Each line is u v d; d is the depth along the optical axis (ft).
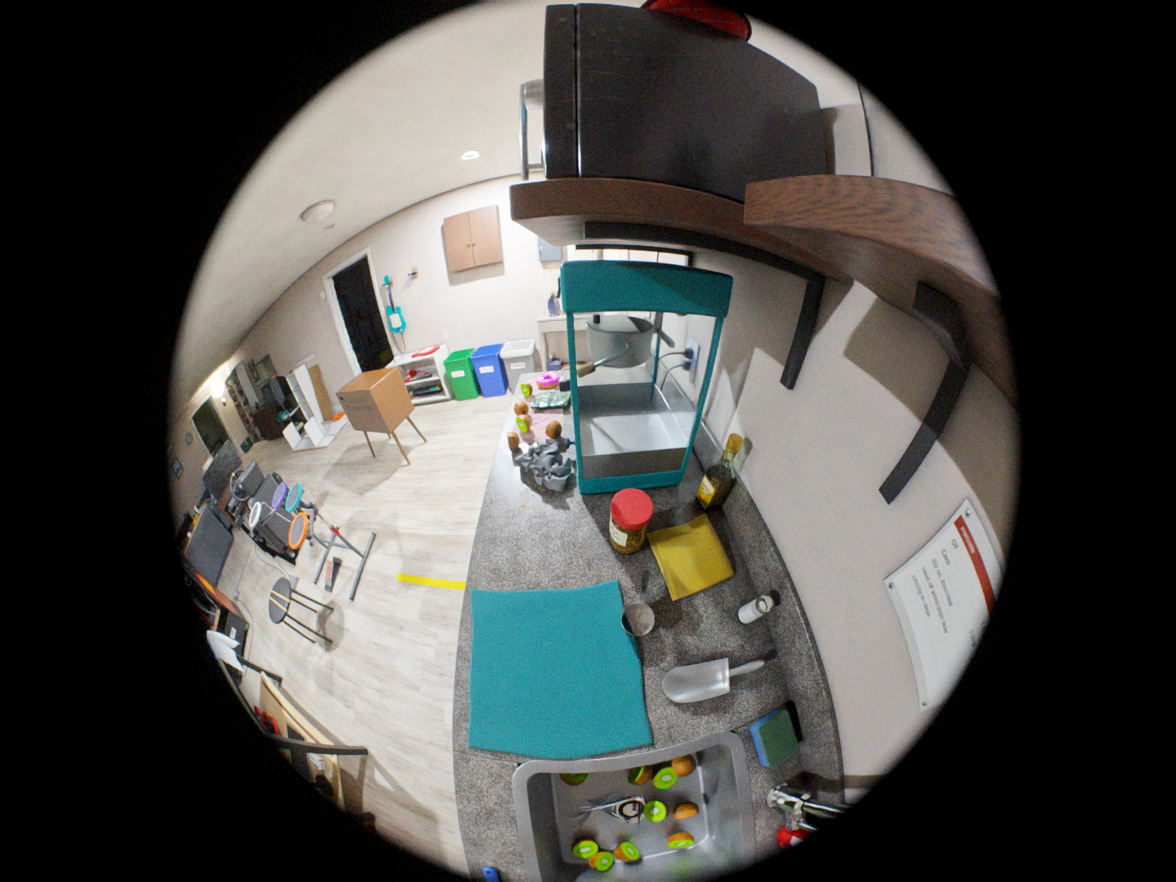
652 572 1.444
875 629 0.378
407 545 4.391
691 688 0.877
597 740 0.700
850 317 0.584
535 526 1.717
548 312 8.374
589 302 1.021
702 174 0.460
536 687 0.919
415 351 8.382
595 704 0.859
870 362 0.534
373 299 11.398
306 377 7.192
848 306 0.577
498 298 7.779
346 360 7.749
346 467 6.138
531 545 1.602
